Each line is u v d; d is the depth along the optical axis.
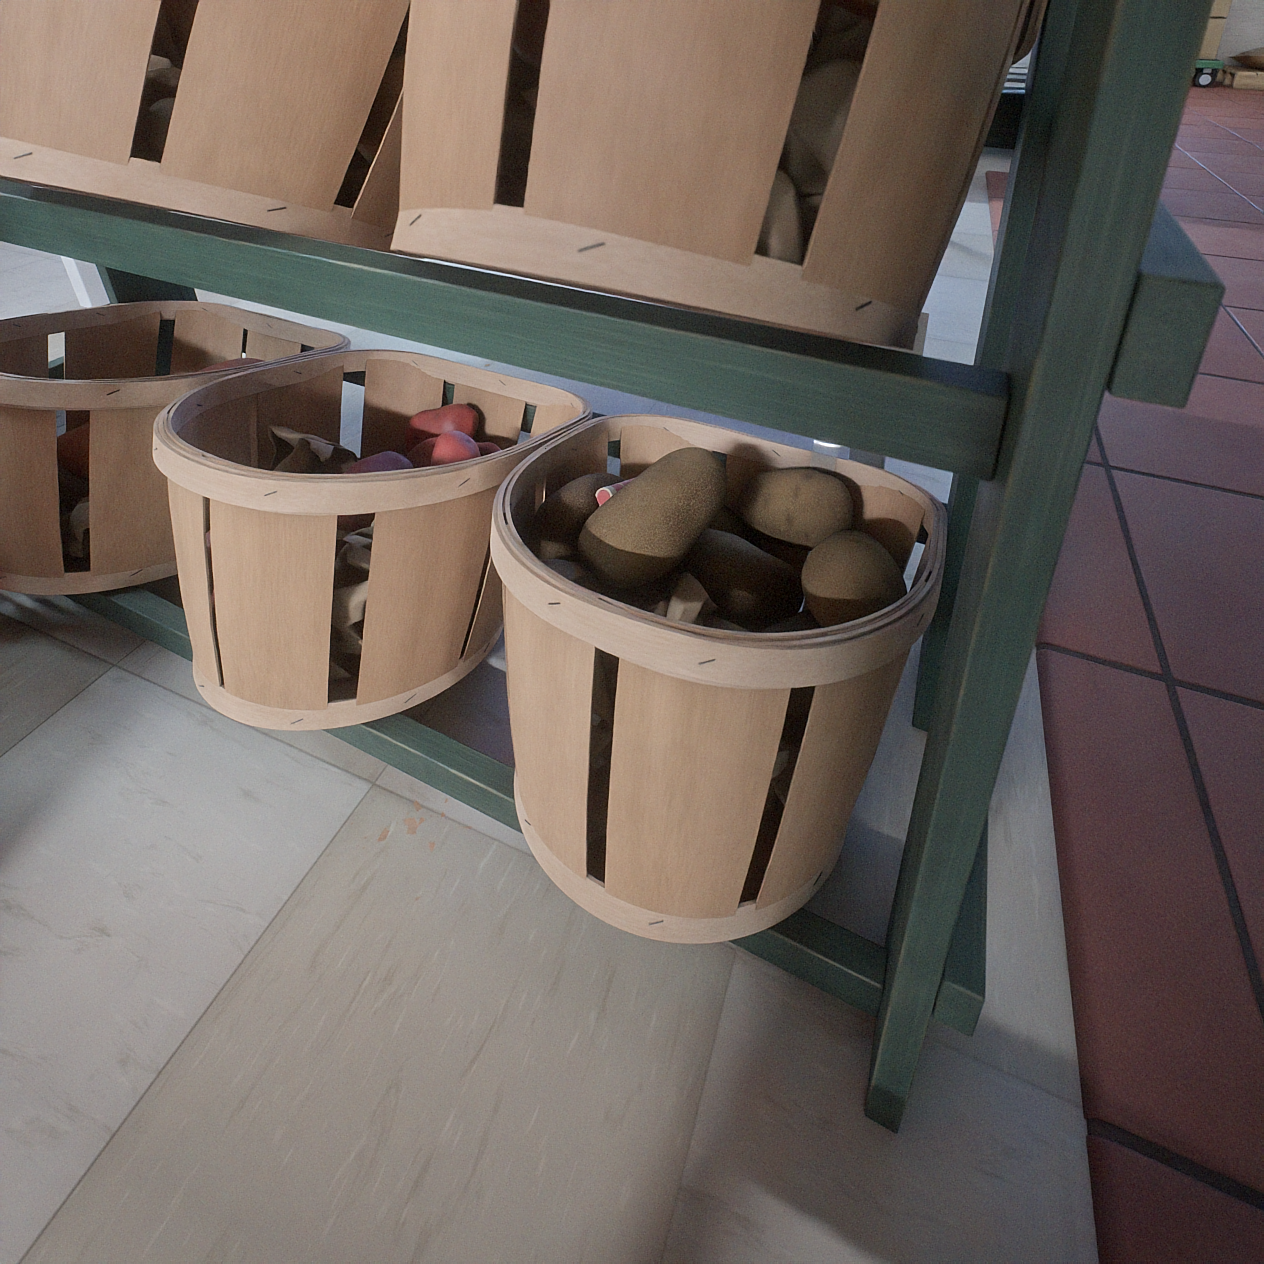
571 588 0.366
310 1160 0.366
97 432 0.580
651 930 0.388
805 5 0.214
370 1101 0.385
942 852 0.276
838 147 0.243
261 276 0.356
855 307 0.242
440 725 0.579
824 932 0.406
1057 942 0.453
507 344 0.306
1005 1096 0.390
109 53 0.319
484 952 0.445
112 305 0.800
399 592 0.492
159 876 0.480
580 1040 0.408
